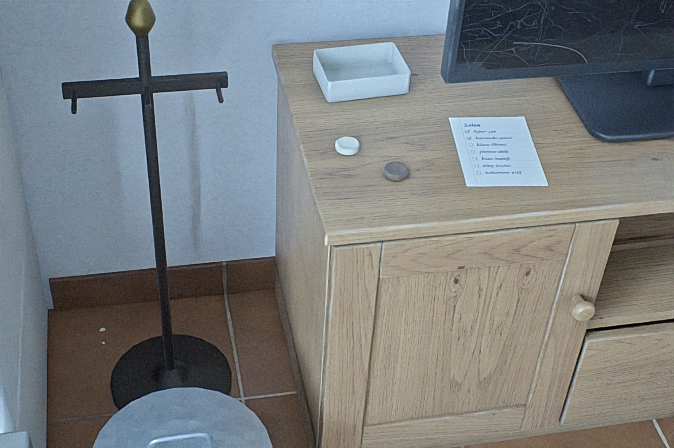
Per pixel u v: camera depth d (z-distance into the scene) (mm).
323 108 1416
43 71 1506
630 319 1478
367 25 1564
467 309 1371
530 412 1545
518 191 1301
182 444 1304
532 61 1362
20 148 1586
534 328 1425
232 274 1837
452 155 1350
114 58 1516
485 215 1262
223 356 1739
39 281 1714
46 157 1607
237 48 1546
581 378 1514
